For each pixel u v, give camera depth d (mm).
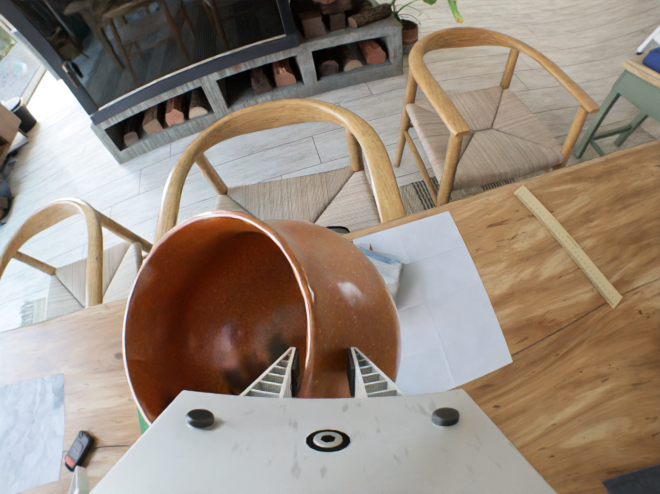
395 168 1638
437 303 548
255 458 52
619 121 1592
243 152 1842
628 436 382
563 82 855
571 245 543
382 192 739
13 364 600
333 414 69
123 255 1095
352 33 1663
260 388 139
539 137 1064
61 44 1215
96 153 2130
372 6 1695
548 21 2209
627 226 537
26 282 1693
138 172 1926
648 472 362
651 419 387
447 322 530
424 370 500
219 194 1122
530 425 418
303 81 1893
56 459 488
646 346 431
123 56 1397
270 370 154
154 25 1320
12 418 538
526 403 438
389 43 1798
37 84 3226
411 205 1520
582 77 1819
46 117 2690
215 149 1892
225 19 1420
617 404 401
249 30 1511
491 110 1178
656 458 369
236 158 1828
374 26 1671
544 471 380
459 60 2000
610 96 1144
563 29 2129
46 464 486
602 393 413
